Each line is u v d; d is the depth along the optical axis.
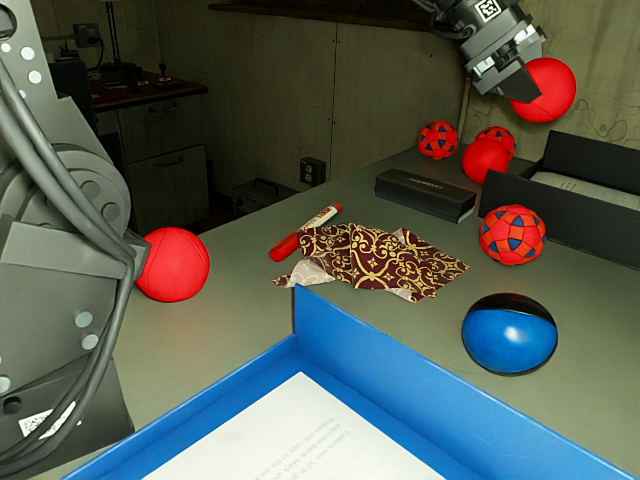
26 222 0.219
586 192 0.680
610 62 0.806
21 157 0.167
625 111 0.817
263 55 2.037
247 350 0.377
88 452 0.288
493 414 0.259
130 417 0.305
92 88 1.868
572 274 0.492
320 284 0.461
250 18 2.011
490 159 0.665
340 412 0.322
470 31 0.456
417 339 0.396
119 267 0.256
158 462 0.283
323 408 0.324
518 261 0.481
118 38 2.342
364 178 0.706
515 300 0.343
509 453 0.260
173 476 0.275
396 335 0.399
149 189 1.957
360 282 0.447
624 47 0.784
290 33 1.895
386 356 0.304
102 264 0.249
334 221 0.580
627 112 0.816
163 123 1.899
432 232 0.563
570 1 0.813
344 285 0.461
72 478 0.256
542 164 0.770
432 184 0.613
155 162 1.934
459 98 1.527
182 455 0.288
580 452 0.228
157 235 0.403
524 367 0.331
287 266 0.487
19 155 0.166
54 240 0.228
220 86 2.298
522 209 0.478
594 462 0.225
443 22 1.468
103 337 0.259
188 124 1.991
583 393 0.347
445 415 0.285
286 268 0.484
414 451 0.297
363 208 0.615
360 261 0.458
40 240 0.223
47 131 0.234
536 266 0.504
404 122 1.694
